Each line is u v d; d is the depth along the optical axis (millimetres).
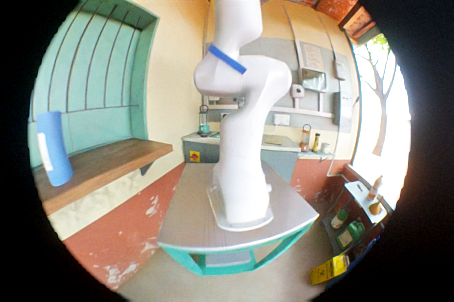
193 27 745
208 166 470
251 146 236
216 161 768
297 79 760
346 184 417
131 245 268
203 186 332
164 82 615
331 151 748
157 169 618
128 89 524
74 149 201
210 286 196
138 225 387
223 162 261
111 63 347
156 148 422
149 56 448
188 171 421
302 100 785
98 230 133
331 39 455
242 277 267
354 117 560
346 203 411
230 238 152
